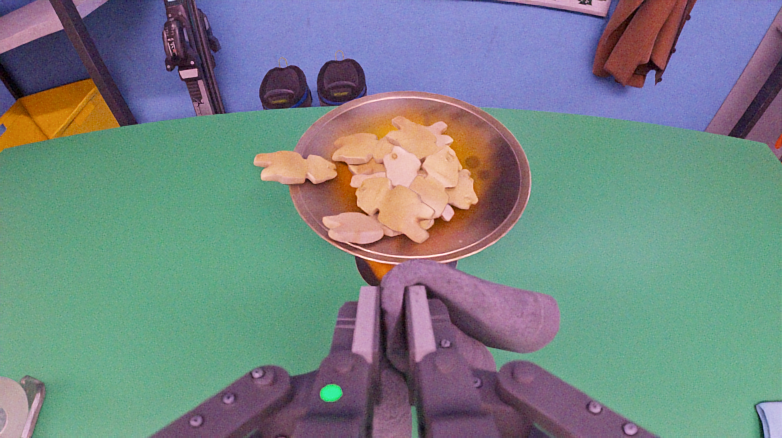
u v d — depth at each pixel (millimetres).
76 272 384
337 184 293
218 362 326
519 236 414
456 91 1110
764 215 432
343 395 72
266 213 438
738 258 385
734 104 990
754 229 415
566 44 934
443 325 105
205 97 874
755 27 737
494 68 1030
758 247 395
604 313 352
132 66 979
